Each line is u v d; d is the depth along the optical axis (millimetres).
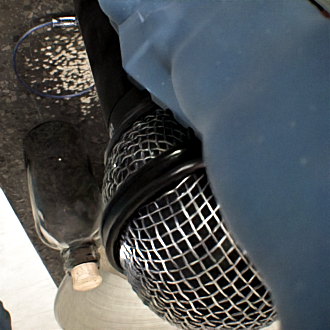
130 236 91
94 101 267
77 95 256
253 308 84
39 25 212
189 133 91
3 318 121
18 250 619
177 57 52
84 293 390
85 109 269
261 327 95
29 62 230
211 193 84
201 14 57
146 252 88
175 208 85
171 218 85
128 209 88
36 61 231
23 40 219
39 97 250
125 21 81
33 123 264
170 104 66
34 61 231
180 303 86
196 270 83
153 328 478
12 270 601
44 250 379
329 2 106
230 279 82
